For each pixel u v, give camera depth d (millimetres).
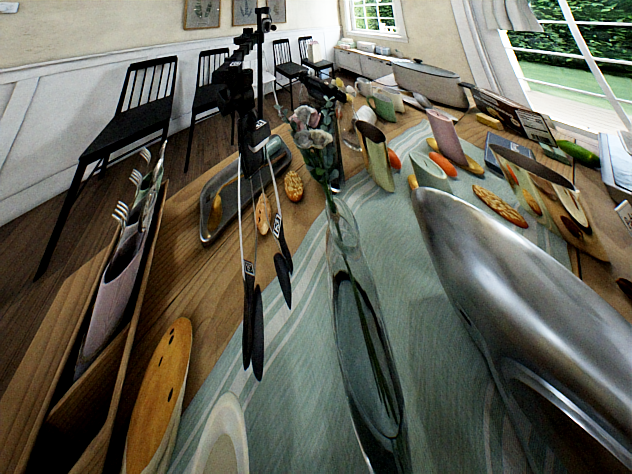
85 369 339
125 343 347
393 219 495
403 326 382
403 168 618
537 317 301
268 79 1886
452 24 2259
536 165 587
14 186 1367
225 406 267
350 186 546
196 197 533
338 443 319
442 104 1024
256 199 513
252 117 401
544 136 847
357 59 2856
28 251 1185
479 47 2113
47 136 1416
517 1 1991
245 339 286
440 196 380
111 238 1124
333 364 351
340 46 3218
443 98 1005
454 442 330
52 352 397
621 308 470
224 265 424
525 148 764
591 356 289
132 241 388
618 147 815
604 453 282
